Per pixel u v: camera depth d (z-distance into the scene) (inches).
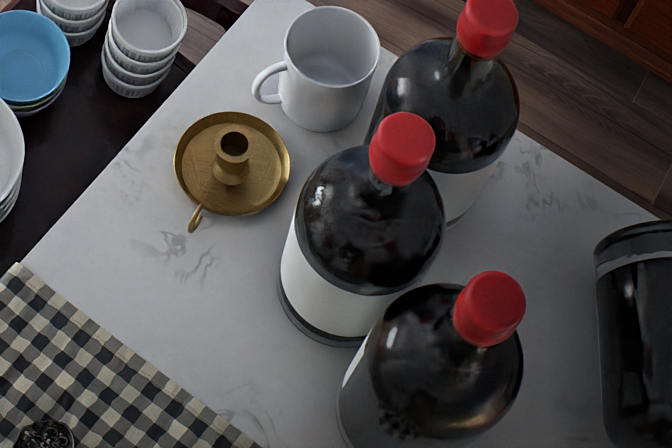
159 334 32.58
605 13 75.57
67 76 52.16
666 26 72.08
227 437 30.53
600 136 76.64
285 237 34.48
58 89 48.55
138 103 52.05
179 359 32.07
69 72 52.28
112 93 52.09
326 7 35.95
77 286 33.58
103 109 51.61
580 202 34.88
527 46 81.69
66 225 34.88
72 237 34.61
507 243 34.09
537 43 81.84
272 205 35.19
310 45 37.64
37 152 50.02
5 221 48.15
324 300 29.19
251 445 30.36
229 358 32.06
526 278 33.31
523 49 81.52
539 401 30.81
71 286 33.58
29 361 32.05
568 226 34.36
